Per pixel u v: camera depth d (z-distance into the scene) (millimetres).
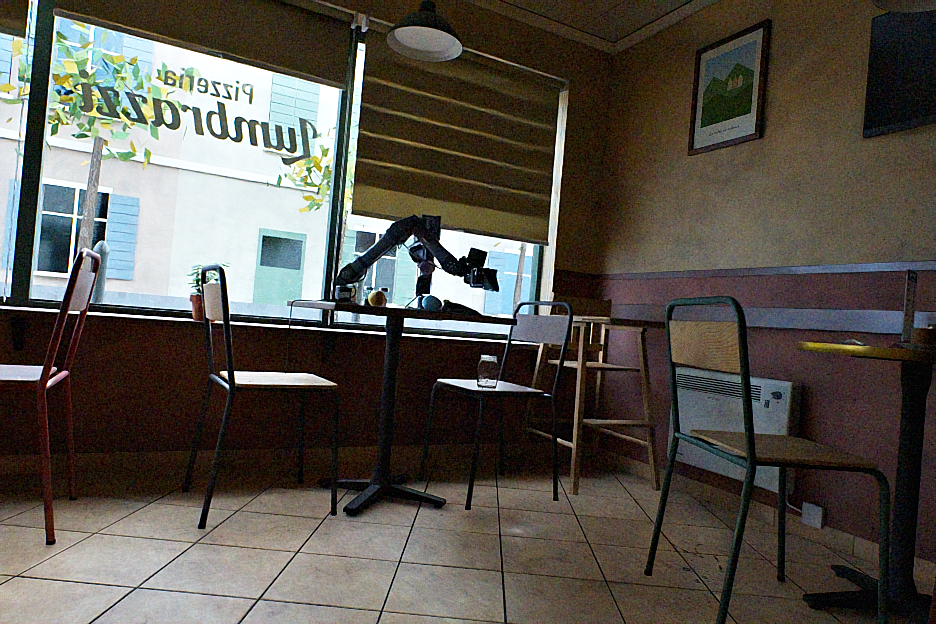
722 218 2790
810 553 2164
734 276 2704
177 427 2543
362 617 1442
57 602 1392
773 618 1623
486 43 3174
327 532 1970
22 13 2276
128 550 1704
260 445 2701
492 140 3237
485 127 3216
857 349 1589
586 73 3483
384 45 2946
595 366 2832
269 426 2717
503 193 3275
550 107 3407
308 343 2787
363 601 1523
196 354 2568
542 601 1607
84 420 2387
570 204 3458
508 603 1579
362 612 1466
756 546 2190
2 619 1304
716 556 2054
